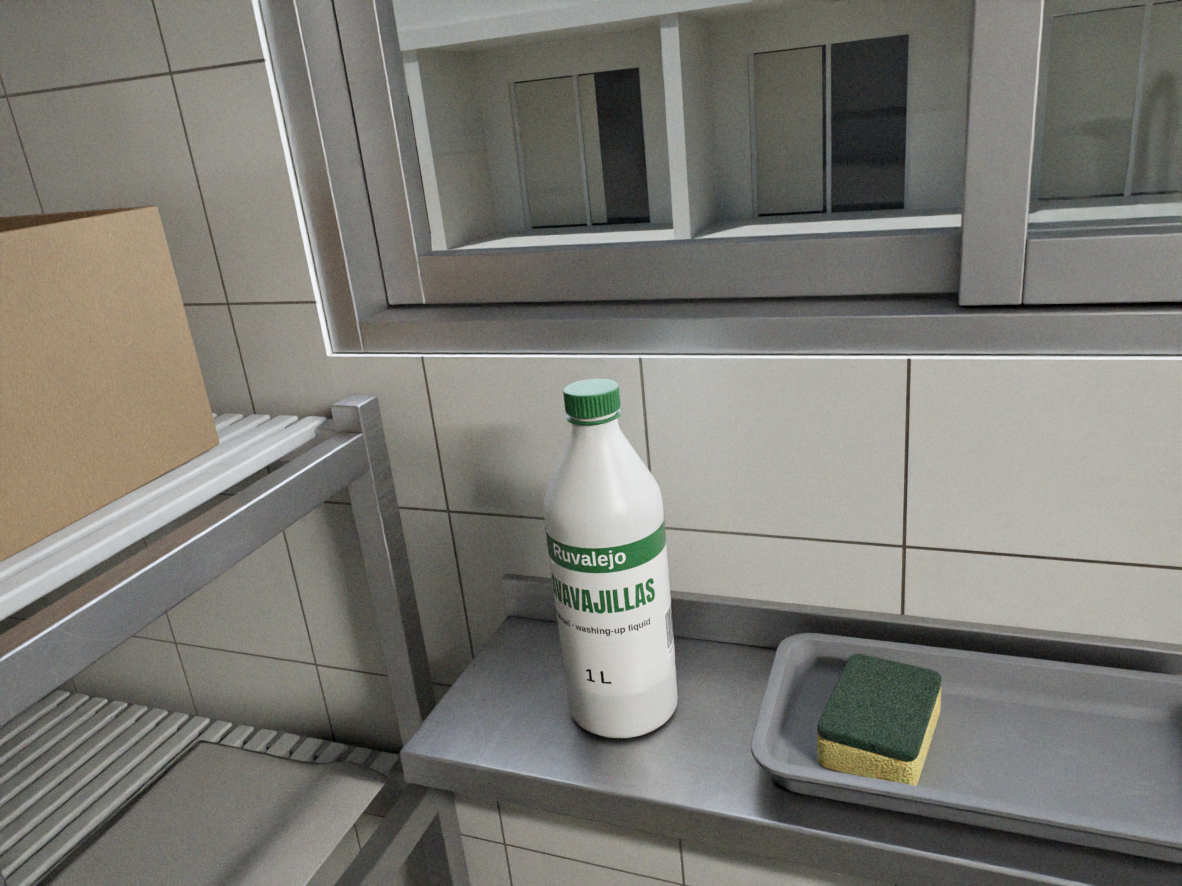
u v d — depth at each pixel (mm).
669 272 720
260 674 996
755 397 672
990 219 588
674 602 752
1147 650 626
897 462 652
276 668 982
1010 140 568
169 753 968
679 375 688
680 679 708
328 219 758
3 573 558
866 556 687
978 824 537
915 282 657
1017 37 547
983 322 603
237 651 996
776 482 691
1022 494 628
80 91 792
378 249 811
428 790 879
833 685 676
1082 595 639
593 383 602
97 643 521
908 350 627
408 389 783
